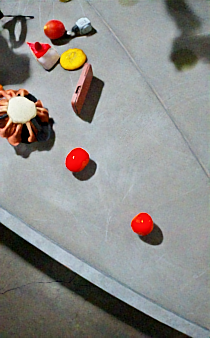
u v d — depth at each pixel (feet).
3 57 3.441
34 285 5.001
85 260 2.835
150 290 2.744
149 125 3.145
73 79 3.314
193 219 2.894
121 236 2.880
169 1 3.576
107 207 2.953
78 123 3.178
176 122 3.075
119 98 3.234
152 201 2.952
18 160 3.103
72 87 3.288
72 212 2.952
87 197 2.984
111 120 3.173
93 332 4.771
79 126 3.170
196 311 2.673
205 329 2.424
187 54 3.352
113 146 3.102
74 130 3.161
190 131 3.115
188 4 3.561
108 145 3.107
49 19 3.562
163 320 2.457
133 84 3.271
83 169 3.054
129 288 2.618
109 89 3.265
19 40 3.496
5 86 3.332
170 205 2.936
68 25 3.519
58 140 3.140
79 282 4.997
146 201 2.954
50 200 2.989
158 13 3.525
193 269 2.776
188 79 3.268
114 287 2.547
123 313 4.841
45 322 4.832
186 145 3.079
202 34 3.426
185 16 3.505
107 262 2.824
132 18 3.512
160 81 3.270
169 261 2.805
